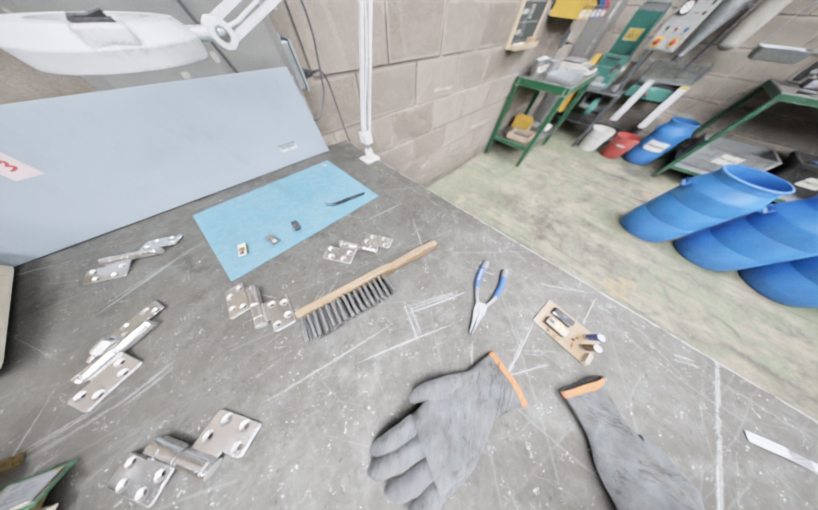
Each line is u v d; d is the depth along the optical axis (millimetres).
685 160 1960
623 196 1871
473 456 201
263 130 464
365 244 374
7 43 159
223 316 297
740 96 1787
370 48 382
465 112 1430
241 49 379
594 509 197
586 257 1407
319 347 277
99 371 244
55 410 227
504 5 1007
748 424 243
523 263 377
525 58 1526
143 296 311
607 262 1387
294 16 513
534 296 336
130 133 338
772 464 222
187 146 393
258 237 390
